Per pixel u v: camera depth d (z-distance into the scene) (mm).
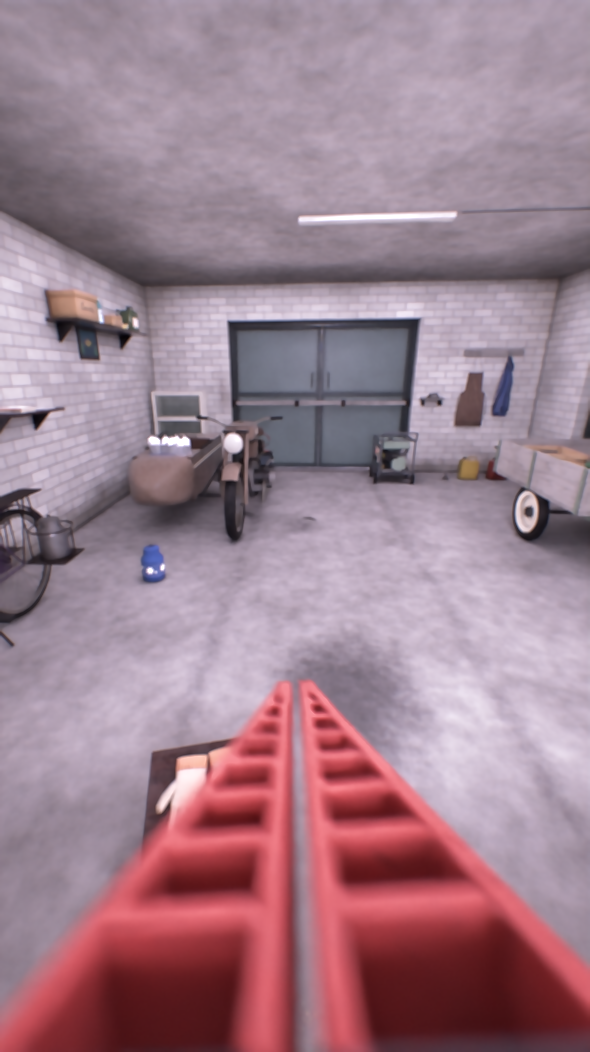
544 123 2046
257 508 4788
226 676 2144
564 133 2133
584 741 1756
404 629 2526
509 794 1538
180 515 4570
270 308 5821
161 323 5980
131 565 3389
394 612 2705
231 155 2328
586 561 3409
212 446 4824
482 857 1340
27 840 1397
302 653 2316
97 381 4570
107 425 4820
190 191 2787
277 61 1626
